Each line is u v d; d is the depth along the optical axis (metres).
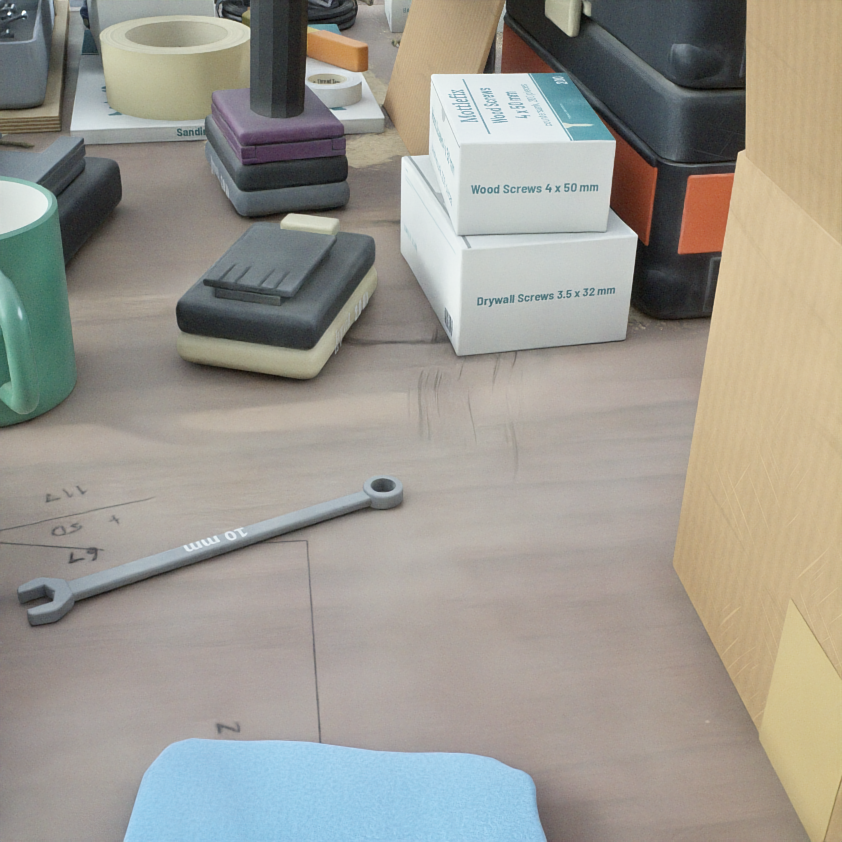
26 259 0.534
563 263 0.618
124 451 0.552
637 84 0.651
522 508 0.521
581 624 0.459
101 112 0.918
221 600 0.467
